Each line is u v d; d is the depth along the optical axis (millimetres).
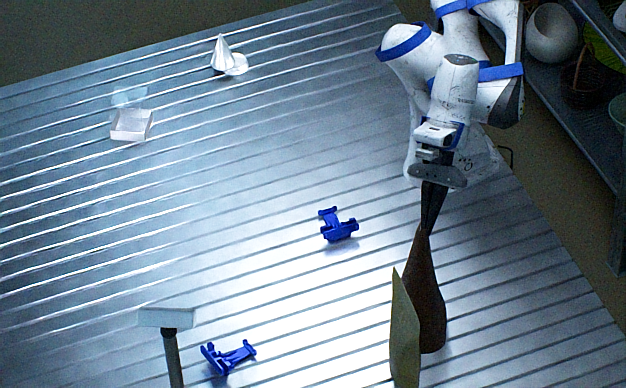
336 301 3563
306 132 3930
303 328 3503
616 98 4675
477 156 3766
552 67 4884
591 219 4862
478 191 3767
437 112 3222
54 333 3524
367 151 3876
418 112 3646
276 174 3833
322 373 3412
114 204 3786
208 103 4018
